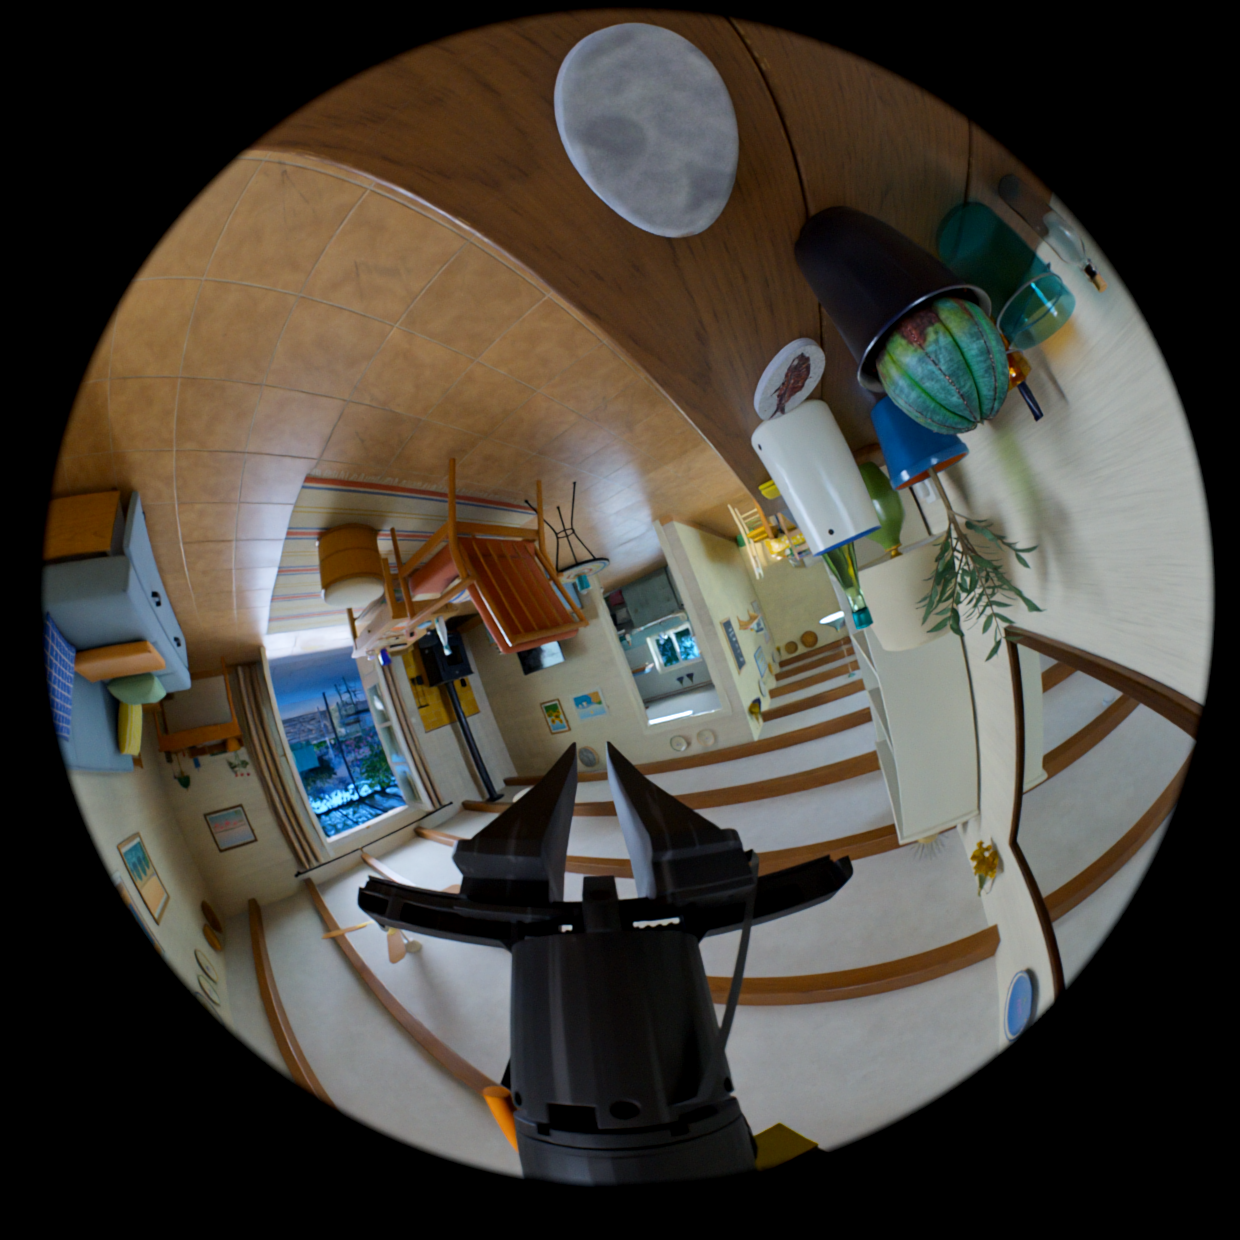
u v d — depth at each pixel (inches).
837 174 2.79
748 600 219.40
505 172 2.57
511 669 192.43
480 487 71.98
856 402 14.94
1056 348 4.40
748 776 107.39
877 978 19.03
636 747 158.64
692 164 2.86
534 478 78.01
